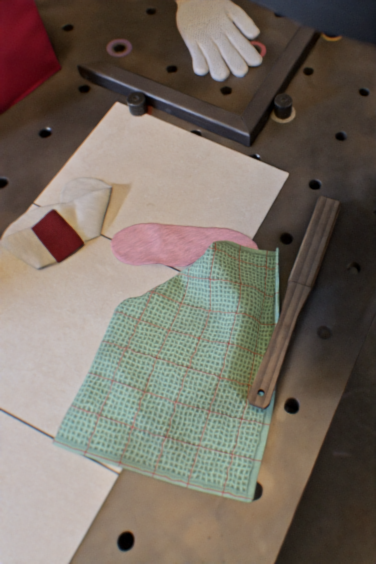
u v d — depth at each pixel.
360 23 0.231
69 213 0.812
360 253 0.806
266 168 0.869
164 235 0.798
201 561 0.616
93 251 0.788
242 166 0.869
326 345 0.738
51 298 0.753
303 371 0.720
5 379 0.699
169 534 0.627
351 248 0.809
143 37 0.998
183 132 0.896
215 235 0.805
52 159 0.864
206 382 0.684
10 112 0.905
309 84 0.960
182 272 0.769
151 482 0.652
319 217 0.786
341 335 0.745
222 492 0.646
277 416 0.692
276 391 0.707
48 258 0.774
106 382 0.683
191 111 0.884
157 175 0.854
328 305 0.765
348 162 0.883
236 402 0.690
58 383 0.699
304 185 0.859
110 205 0.826
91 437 0.658
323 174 0.870
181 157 0.872
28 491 0.640
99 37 0.994
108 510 0.636
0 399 0.688
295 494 0.651
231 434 0.677
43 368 0.707
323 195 0.852
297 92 0.950
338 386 0.713
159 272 0.777
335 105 0.939
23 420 0.677
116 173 0.853
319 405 0.700
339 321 0.755
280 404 0.699
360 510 1.409
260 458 0.664
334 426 1.503
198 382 0.683
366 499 1.421
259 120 0.882
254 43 1.002
